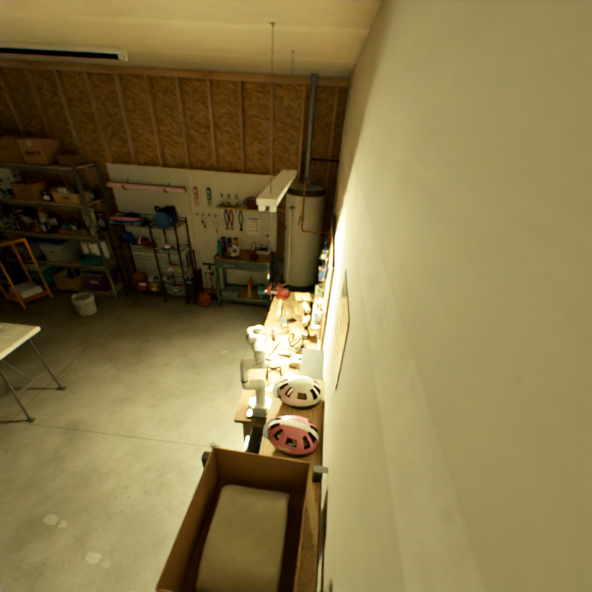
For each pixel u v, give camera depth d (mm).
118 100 4247
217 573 842
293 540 995
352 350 852
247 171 4608
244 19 1451
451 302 270
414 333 357
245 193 4704
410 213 430
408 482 323
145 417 3475
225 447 3226
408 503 317
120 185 4681
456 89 314
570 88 160
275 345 3068
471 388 222
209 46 2209
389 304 490
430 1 452
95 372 3998
